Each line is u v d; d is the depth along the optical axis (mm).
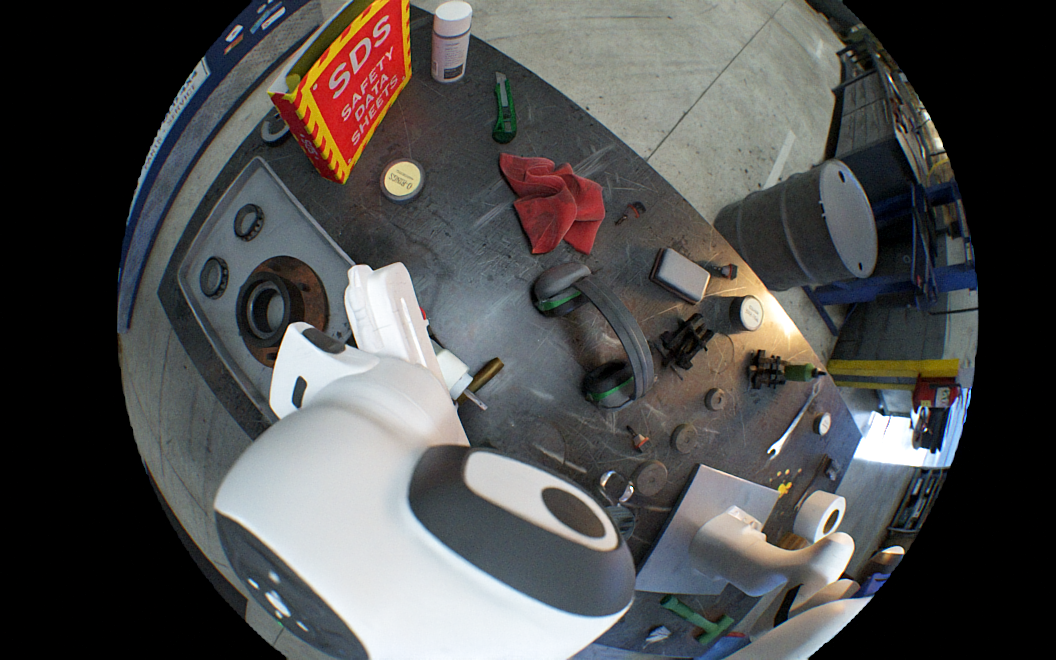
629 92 1718
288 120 372
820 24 2660
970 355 655
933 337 1129
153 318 1072
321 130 424
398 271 291
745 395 769
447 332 639
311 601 63
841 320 2011
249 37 816
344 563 79
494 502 123
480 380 627
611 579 121
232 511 69
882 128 1354
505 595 105
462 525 114
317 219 593
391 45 468
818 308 1915
